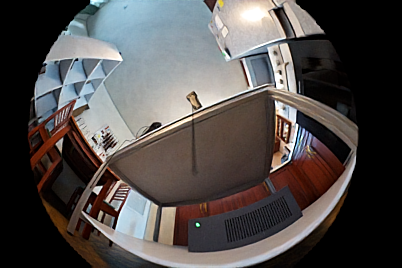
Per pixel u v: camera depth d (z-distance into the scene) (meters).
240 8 0.238
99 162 0.627
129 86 1.988
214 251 0.172
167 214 2.479
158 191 0.871
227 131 0.540
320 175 0.307
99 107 1.650
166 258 0.090
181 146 0.586
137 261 0.236
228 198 0.943
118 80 1.871
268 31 0.240
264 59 0.901
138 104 2.237
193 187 0.815
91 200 0.447
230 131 0.540
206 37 1.499
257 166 0.709
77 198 0.580
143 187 0.848
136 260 0.248
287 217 0.147
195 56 1.740
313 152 0.414
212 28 0.758
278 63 0.345
